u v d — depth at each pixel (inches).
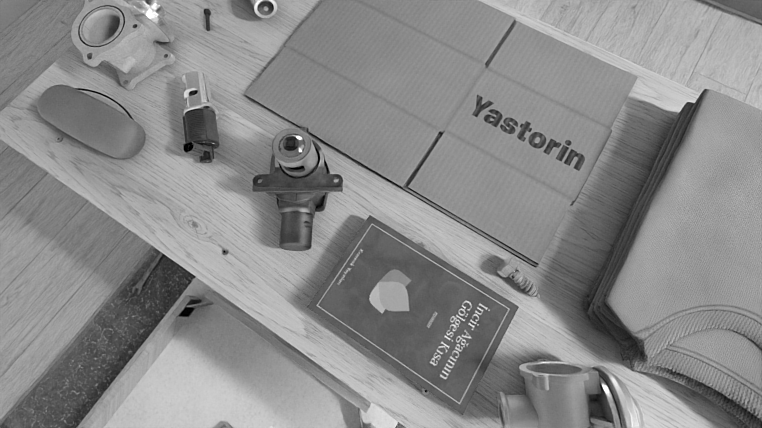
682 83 57.45
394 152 21.62
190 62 24.02
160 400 44.65
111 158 22.10
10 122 22.91
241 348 46.20
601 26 60.84
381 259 19.01
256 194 21.30
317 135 22.02
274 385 44.91
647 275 17.34
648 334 16.75
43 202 53.37
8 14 61.69
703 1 61.91
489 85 22.84
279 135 18.21
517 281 19.01
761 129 19.28
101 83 23.65
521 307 19.24
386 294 18.50
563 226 20.47
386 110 22.45
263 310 19.40
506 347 18.69
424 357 17.62
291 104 22.67
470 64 23.31
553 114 22.18
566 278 19.64
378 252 19.12
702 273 17.38
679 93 22.79
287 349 43.48
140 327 47.97
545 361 17.93
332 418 43.77
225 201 21.20
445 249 20.19
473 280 18.63
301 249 19.48
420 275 18.75
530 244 19.91
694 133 19.18
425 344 17.78
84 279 50.06
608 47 59.62
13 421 45.09
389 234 19.39
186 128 21.14
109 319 48.33
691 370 16.41
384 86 22.94
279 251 20.30
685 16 61.10
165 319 47.37
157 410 44.34
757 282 17.17
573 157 21.35
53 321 48.53
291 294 19.62
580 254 20.00
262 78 23.25
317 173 19.27
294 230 18.77
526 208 20.50
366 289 18.58
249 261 20.17
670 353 16.60
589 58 23.29
